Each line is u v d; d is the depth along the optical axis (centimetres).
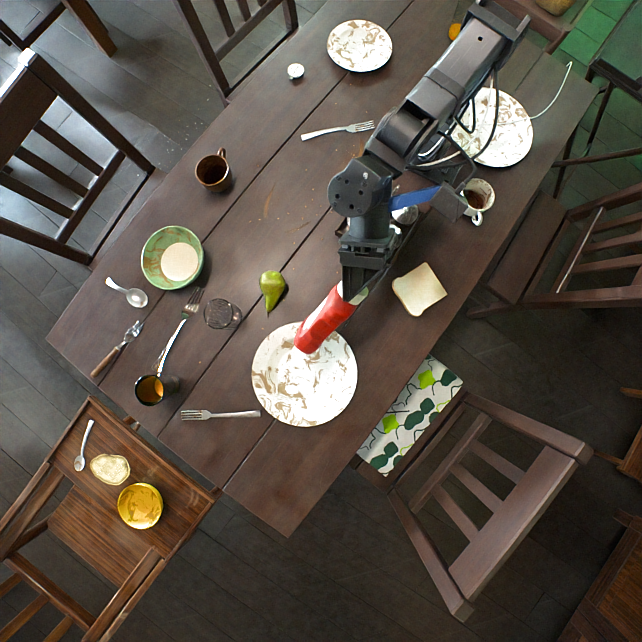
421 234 85.8
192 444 81.1
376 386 82.5
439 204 47.4
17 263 160.0
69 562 147.3
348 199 44.5
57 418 153.3
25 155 78.6
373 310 84.1
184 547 148.4
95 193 102.1
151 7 173.1
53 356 156.0
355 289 57.5
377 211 51.2
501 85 89.8
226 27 101.1
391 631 145.1
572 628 132.3
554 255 161.0
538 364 156.3
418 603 146.3
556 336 157.6
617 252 161.4
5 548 80.5
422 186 86.9
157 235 79.7
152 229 85.7
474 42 43.5
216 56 105.4
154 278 80.2
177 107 167.4
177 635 144.6
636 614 119.2
